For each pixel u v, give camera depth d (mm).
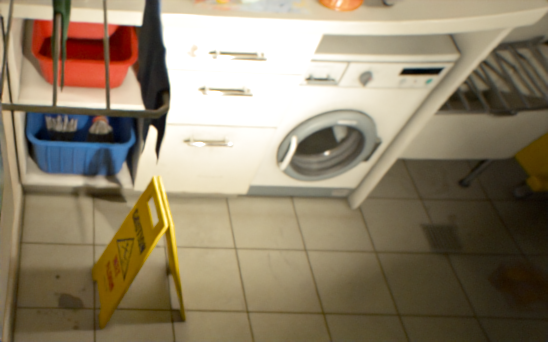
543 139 2268
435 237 2229
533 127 2066
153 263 2050
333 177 2110
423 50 1705
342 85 1764
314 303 2008
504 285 2120
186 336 1888
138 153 1974
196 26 1469
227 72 1634
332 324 1964
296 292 2029
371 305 2023
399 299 2048
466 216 2306
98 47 1915
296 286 2044
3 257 512
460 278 2124
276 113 1780
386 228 2238
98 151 1976
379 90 1795
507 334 2000
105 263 1859
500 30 1603
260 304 1986
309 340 1920
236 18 1453
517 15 1513
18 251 2031
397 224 2254
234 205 2245
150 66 925
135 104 1771
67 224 2121
